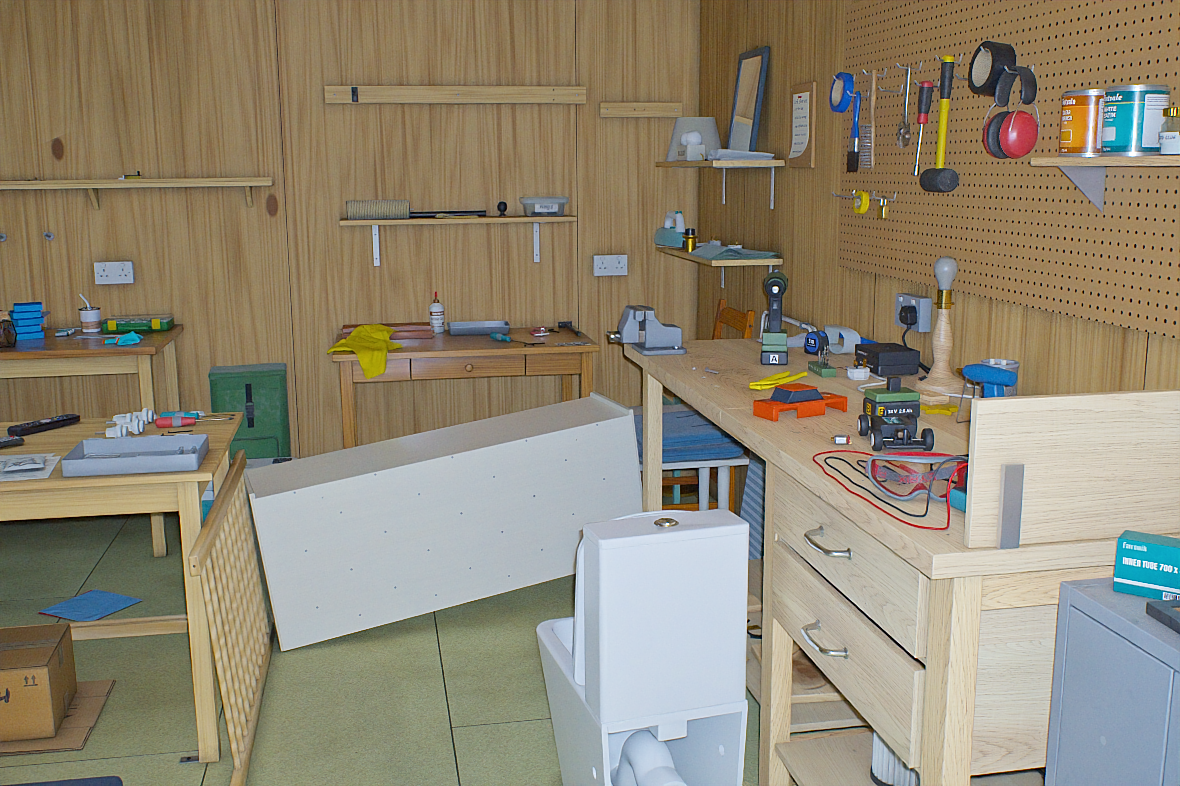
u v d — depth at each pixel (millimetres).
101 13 4529
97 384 4786
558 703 2617
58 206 4631
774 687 2446
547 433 3683
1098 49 2227
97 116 4596
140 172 4665
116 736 2971
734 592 2299
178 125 4658
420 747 2910
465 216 4733
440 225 4925
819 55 3676
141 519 4826
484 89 4833
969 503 1604
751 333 4267
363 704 3146
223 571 2874
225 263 4792
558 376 5143
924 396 2591
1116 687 1481
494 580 3704
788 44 3941
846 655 2001
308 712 3101
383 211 4676
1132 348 2209
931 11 2880
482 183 4925
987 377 2314
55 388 4758
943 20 2823
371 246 4889
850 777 2328
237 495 3262
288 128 4739
